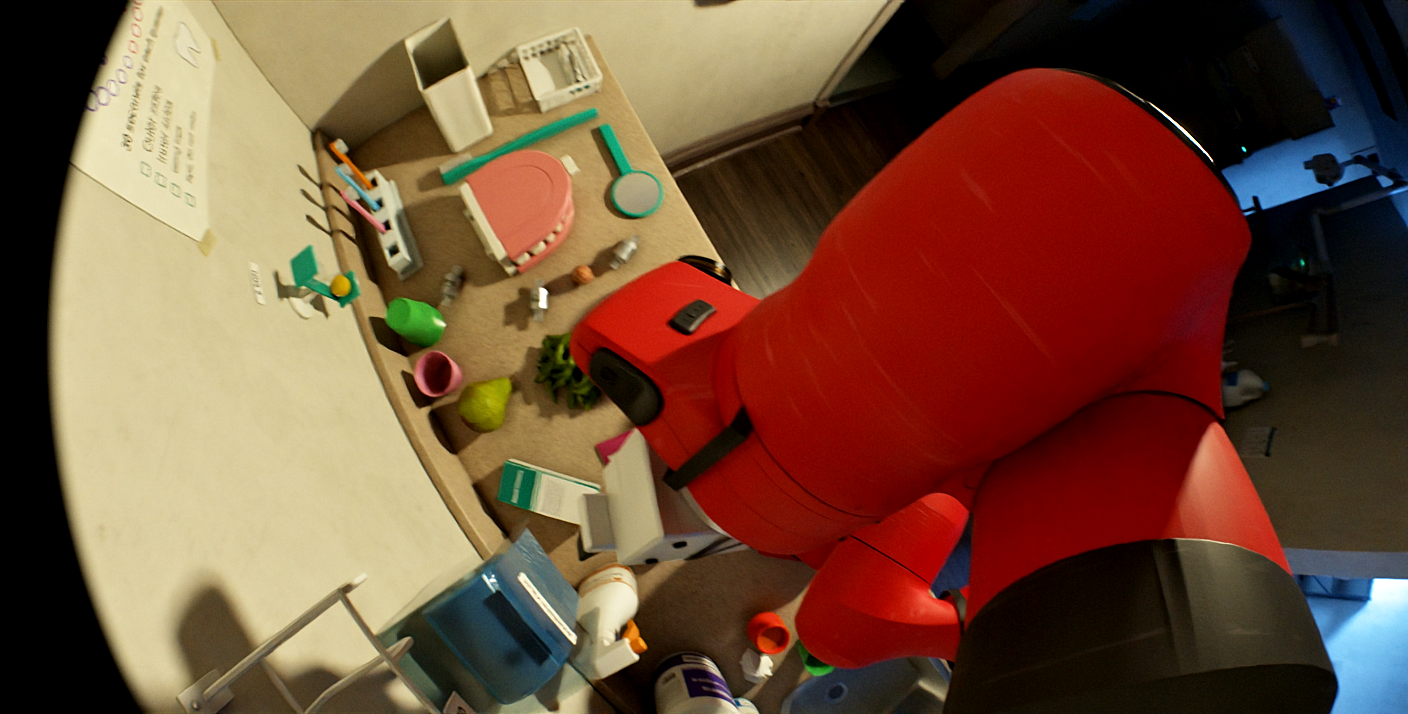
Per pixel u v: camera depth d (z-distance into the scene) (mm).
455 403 557
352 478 283
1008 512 110
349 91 395
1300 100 2130
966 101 98
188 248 113
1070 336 82
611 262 690
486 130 599
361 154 501
